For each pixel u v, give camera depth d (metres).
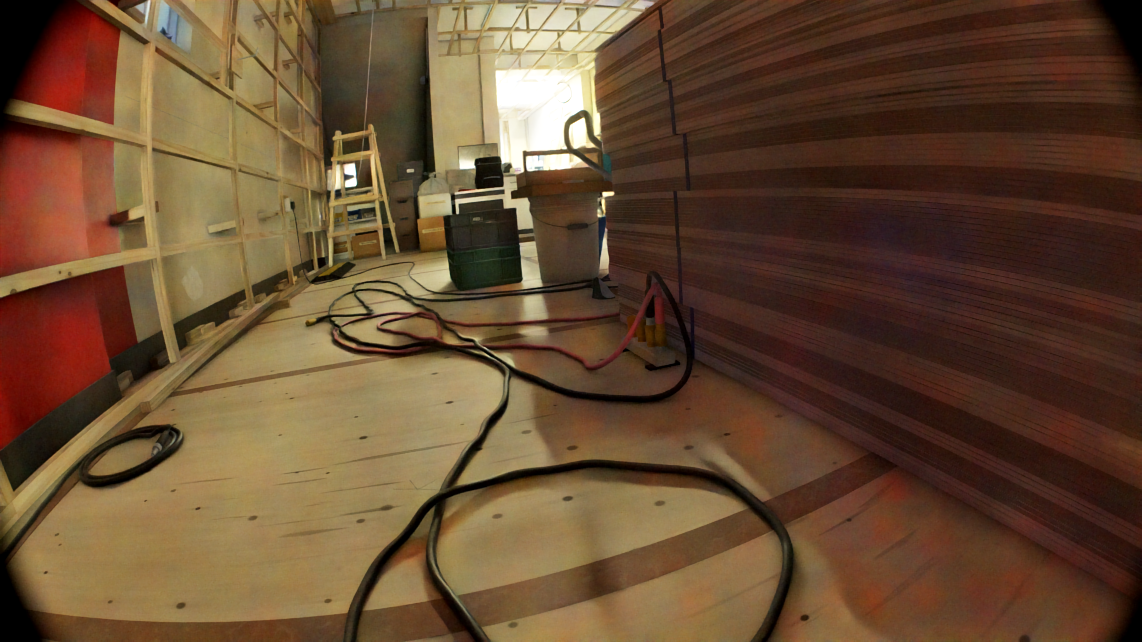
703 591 0.393
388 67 4.797
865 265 0.535
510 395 0.895
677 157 0.942
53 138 0.568
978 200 0.362
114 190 1.032
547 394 0.888
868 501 0.475
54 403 0.596
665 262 1.027
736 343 0.858
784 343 0.732
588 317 1.387
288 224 3.491
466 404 0.866
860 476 0.524
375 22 4.141
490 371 1.033
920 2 0.348
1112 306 0.234
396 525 0.518
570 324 1.369
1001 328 0.357
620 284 1.322
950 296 0.419
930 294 0.445
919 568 0.354
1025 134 0.297
